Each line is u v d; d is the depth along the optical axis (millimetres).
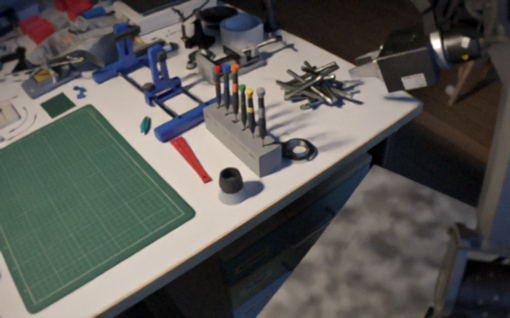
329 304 534
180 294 1175
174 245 627
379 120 813
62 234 644
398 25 2753
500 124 350
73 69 998
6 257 612
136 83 949
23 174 748
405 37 716
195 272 912
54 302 557
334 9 2951
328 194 830
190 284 1009
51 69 932
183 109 867
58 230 650
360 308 527
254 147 704
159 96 888
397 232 609
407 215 631
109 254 614
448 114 2040
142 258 612
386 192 667
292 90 842
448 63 689
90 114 870
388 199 656
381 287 546
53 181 731
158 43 849
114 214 670
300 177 714
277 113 842
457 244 373
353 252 590
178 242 631
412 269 562
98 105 897
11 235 644
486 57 2079
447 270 388
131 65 988
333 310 528
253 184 708
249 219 657
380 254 584
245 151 718
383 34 2659
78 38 1007
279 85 892
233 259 732
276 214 772
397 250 587
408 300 528
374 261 577
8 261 606
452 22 668
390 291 541
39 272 592
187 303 1158
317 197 808
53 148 797
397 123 817
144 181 721
